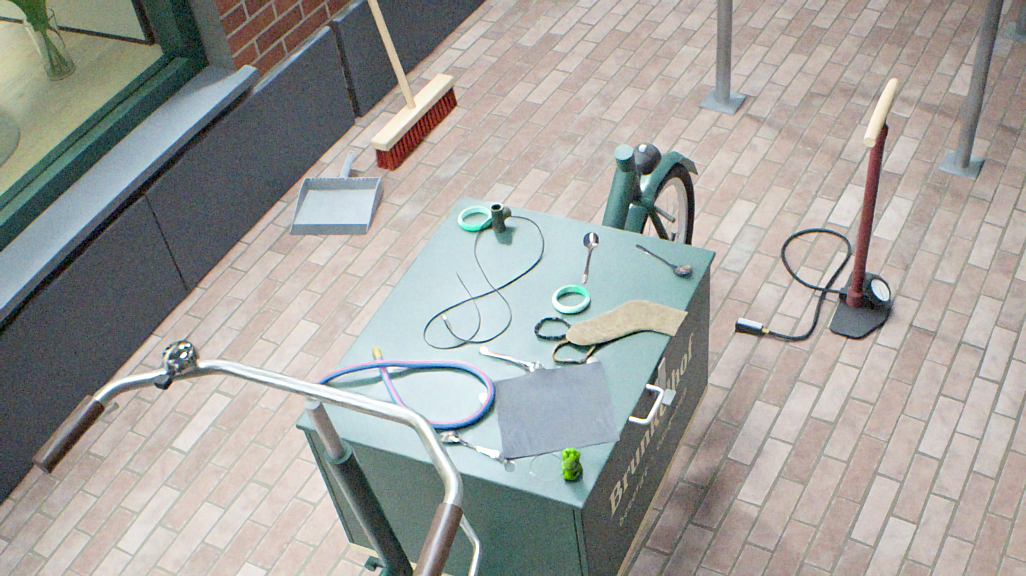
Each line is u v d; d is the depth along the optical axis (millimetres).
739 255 3163
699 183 3343
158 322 3062
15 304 2536
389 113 3595
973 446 2773
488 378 1989
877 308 3022
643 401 2037
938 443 2780
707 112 3550
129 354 2998
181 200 2964
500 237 2220
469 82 3681
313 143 3405
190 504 2719
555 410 1962
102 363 2912
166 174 2874
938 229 3221
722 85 3501
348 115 3512
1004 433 2795
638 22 3873
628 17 3893
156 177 2867
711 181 3348
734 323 3013
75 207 2684
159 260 2973
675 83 3648
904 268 3127
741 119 3529
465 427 1947
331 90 3381
